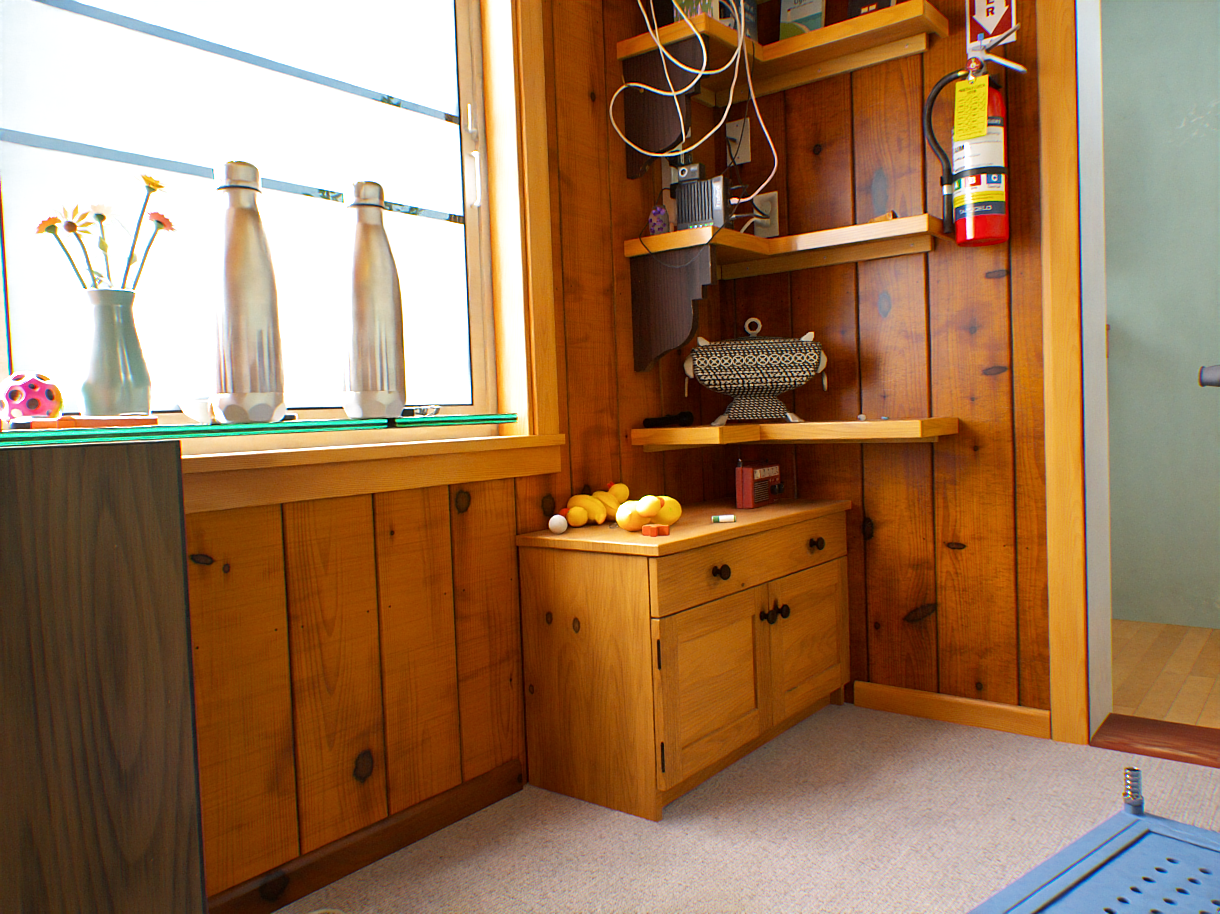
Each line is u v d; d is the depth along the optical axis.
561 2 2.039
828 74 2.296
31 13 1.312
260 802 1.464
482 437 1.927
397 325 1.035
